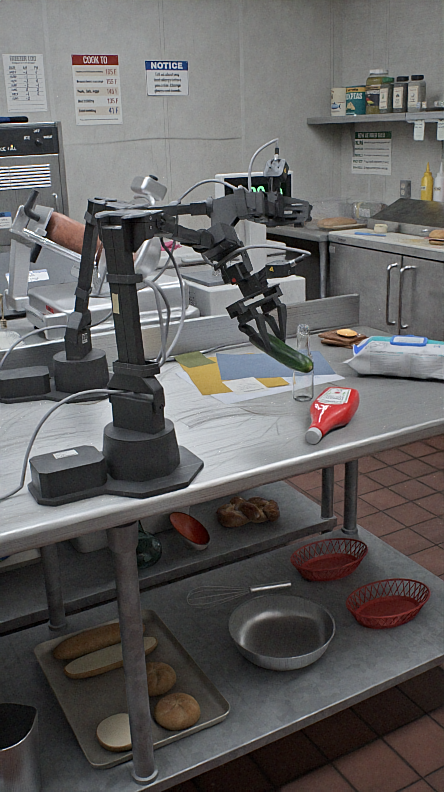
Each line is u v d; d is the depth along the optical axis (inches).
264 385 69.46
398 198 185.27
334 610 78.92
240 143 186.38
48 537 45.96
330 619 72.76
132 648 53.86
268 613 76.55
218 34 175.84
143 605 80.91
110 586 86.65
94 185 171.60
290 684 68.38
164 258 155.61
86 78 163.96
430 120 155.03
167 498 49.42
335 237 164.35
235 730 63.17
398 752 72.55
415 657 71.24
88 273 66.24
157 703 65.09
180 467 52.10
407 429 58.68
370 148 190.57
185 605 80.69
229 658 72.16
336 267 166.84
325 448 55.41
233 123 183.99
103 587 86.49
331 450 55.39
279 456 54.27
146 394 51.05
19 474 52.71
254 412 62.97
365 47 185.04
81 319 66.94
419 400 64.45
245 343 83.99
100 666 70.14
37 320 88.82
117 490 48.99
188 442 57.30
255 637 74.43
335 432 58.23
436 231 142.39
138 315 48.54
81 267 65.89
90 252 65.32
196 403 65.56
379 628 75.56
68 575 89.09
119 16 163.74
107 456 50.89
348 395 60.51
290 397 66.25
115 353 76.66
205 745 61.66
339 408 58.48
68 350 67.62
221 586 80.61
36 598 84.71
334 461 55.64
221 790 68.99
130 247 46.57
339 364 75.12
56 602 76.08
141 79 170.04
